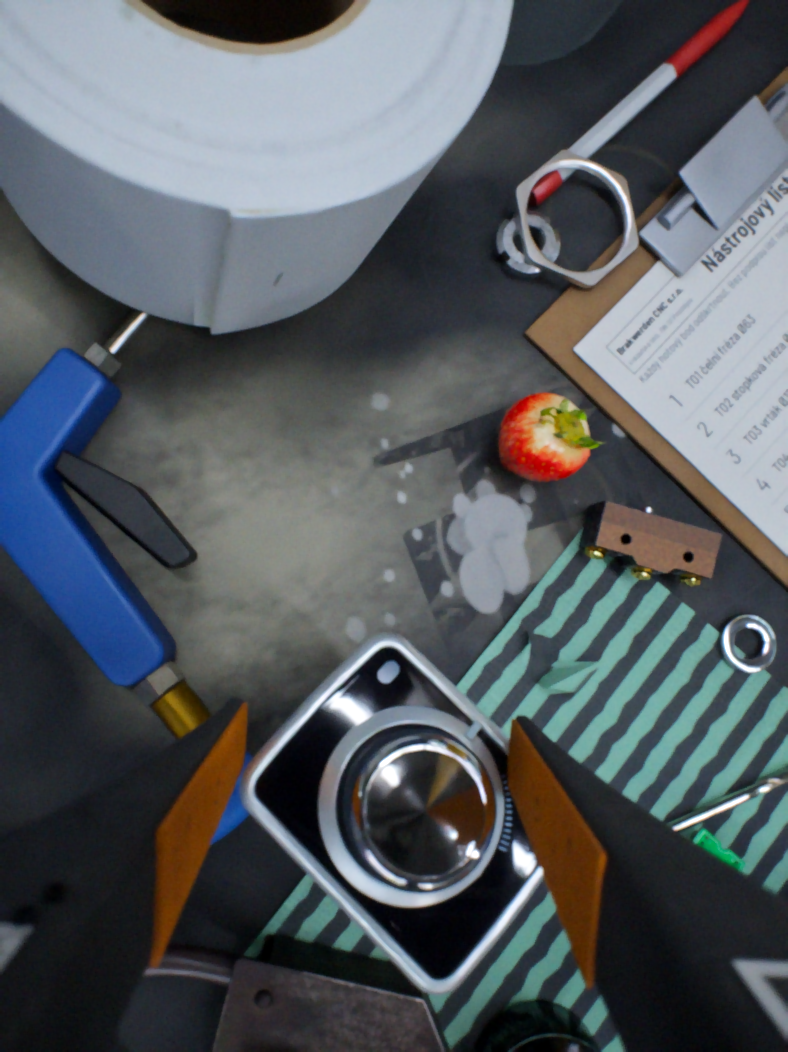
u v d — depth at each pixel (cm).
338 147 16.6
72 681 25.6
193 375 26.9
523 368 27.8
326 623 26.4
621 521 25.5
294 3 22.8
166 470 26.5
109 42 14.8
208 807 13.5
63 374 24.4
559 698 26.5
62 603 23.8
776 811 26.9
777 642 27.6
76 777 25.4
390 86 17.0
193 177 15.6
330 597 26.5
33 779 25.3
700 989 7.8
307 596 26.5
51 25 14.5
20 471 24.1
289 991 23.1
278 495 26.6
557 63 29.0
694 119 29.2
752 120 27.8
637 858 10.4
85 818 10.4
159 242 18.3
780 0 29.9
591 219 28.5
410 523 27.0
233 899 25.4
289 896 25.4
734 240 28.4
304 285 22.9
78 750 25.4
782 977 7.8
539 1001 25.7
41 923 7.8
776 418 27.9
